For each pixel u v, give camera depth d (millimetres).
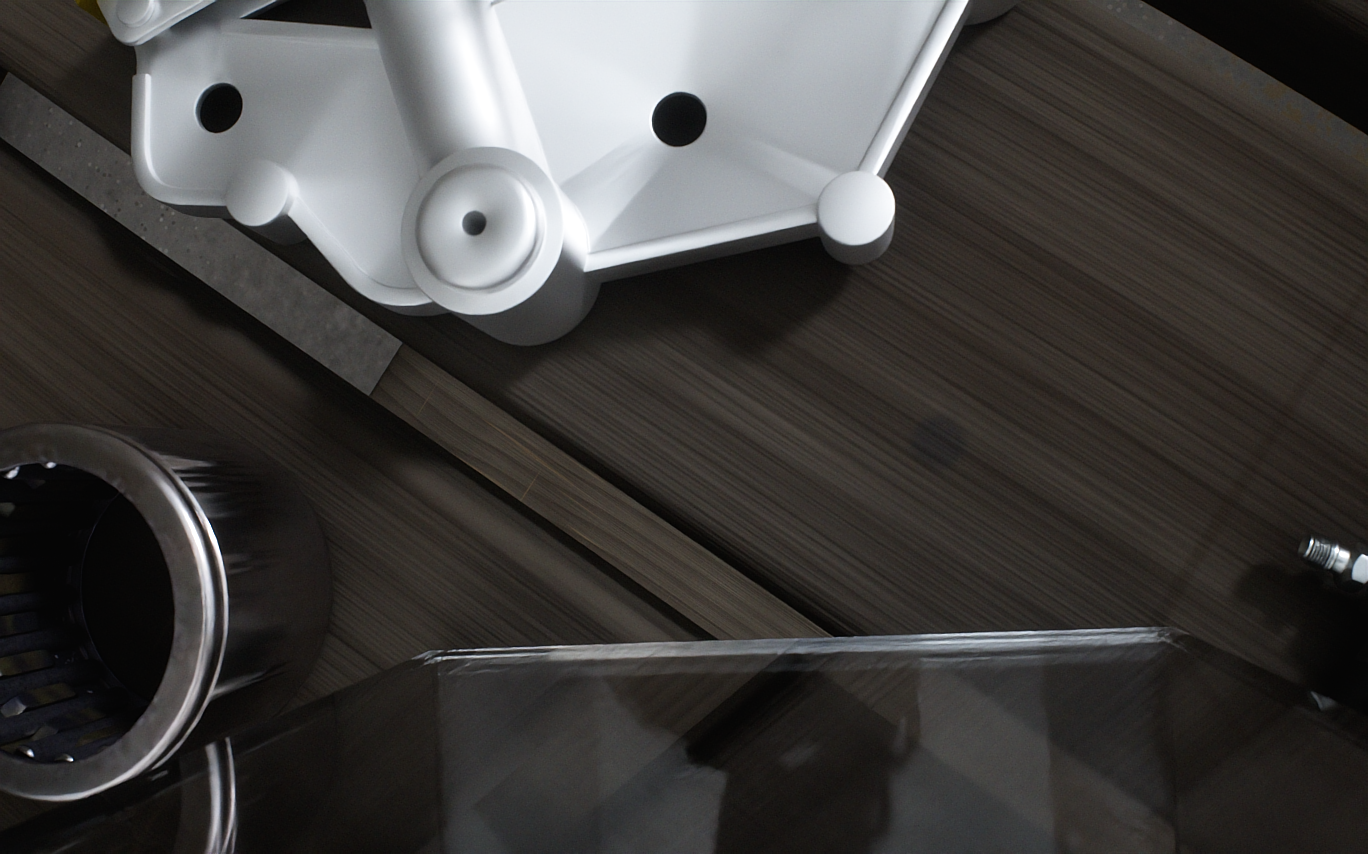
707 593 469
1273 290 111
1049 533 113
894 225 117
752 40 112
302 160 119
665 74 113
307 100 120
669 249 111
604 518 477
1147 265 113
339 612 124
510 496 137
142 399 129
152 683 127
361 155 118
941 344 115
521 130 112
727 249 112
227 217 124
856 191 107
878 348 116
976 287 115
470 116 110
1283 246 111
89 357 130
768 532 117
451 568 122
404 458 125
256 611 107
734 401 118
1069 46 115
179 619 100
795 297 118
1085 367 113
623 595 124
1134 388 112
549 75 116
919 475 115
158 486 101
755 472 118
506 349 123
